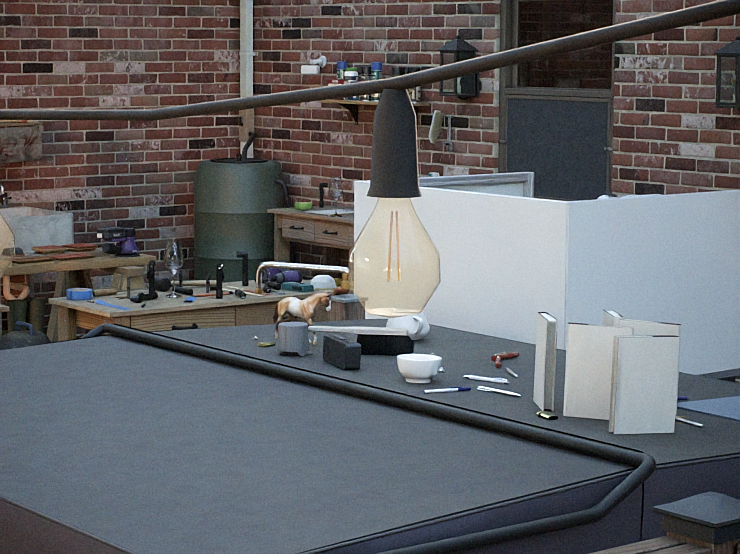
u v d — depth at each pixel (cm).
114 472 380.6
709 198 605.3
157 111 92.7
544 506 357.0
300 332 508.1
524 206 580.0
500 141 1014.4
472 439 401.2
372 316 644.0
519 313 585.4
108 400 448.9
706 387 481.3
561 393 461.4
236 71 1200.4
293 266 616.3
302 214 1075.4
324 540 329.2
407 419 421.8
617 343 408.3
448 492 358.2
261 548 325.7
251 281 810.9
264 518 344.0
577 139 968.7
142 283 899.2
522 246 582.0
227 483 369.3
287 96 83.7
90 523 344.7
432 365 467.9
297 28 1152.7
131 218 1163.3
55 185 1127.8
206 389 459.2
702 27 891.2
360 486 364.3
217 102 88.4
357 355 486.5
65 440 409.3
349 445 398.0
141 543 331.1
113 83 1145.2
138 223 1166.2
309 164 1153.0
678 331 431.7
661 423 411.6
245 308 757.9
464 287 605.0
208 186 1129.1
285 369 468.5
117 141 1151.5
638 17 923.3
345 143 1121.5
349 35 1110.8
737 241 616.3
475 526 346.4
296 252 1170.8
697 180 900.3
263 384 464.0
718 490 387.8
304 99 82.8
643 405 409.7
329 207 1116.9
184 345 505.5
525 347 545.1
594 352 425.8
